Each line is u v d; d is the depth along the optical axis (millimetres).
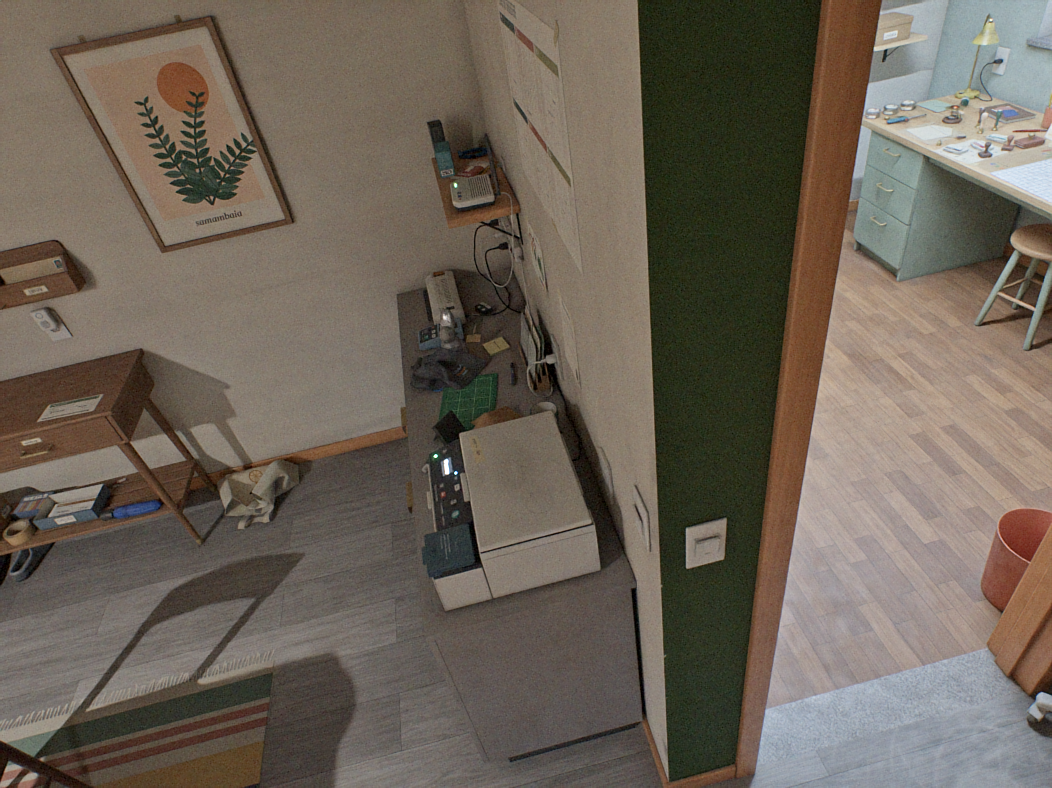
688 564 1197
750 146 742
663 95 690
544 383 2077
